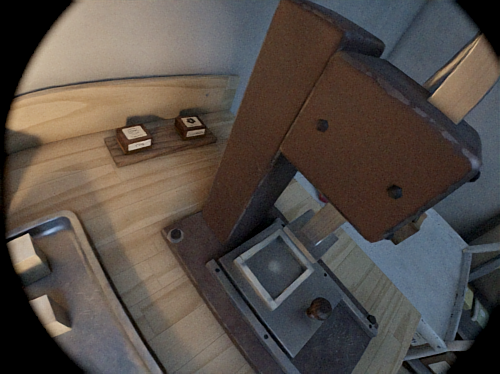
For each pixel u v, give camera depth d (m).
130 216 0.307
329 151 0.145
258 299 0.266
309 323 0.269
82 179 0.311
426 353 0.454
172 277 0.279
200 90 0.459
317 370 0.251
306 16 0.130
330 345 0.276
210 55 0.443
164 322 0.244
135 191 0.334
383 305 0.365
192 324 0.253
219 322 0.259
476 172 0.098
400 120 0.111
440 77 0.161
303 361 0.253
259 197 0.238
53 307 0.172
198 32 0.388
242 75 0.544
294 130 0.159
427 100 0.122
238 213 0.254
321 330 0.285
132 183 0.340
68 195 0.289
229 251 0.311
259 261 0.299
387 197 0.128
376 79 0.114
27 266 0.185
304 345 0.266
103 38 0.295
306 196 0.468
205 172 0.409
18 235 0.215
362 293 0.366
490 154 0.862
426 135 0.105
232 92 0.524
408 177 0.117
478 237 0.984
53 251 0.238
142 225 0.306
